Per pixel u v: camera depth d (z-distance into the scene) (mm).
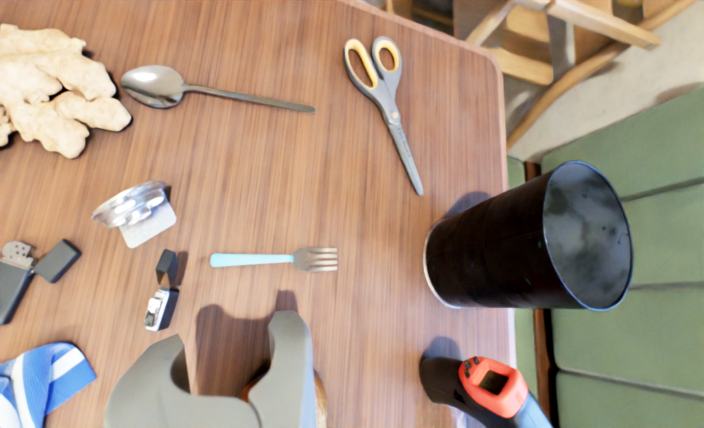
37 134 307
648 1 703
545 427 269
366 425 369
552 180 314
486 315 449
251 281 359
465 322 436
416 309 417
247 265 361
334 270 392
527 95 1183
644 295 628
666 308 594
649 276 628
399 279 417
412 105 477
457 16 837
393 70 464
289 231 383
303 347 161
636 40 695
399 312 408
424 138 473
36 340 292
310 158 410
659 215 621
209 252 351
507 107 1280
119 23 367
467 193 478
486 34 714
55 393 288
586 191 305
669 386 578
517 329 794
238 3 419
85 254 315
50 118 307
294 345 163
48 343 294
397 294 412
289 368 148
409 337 406
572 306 263
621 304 659
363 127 443
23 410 269
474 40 734
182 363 171
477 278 335
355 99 448
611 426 644
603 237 303
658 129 642
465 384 300
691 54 715
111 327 311
